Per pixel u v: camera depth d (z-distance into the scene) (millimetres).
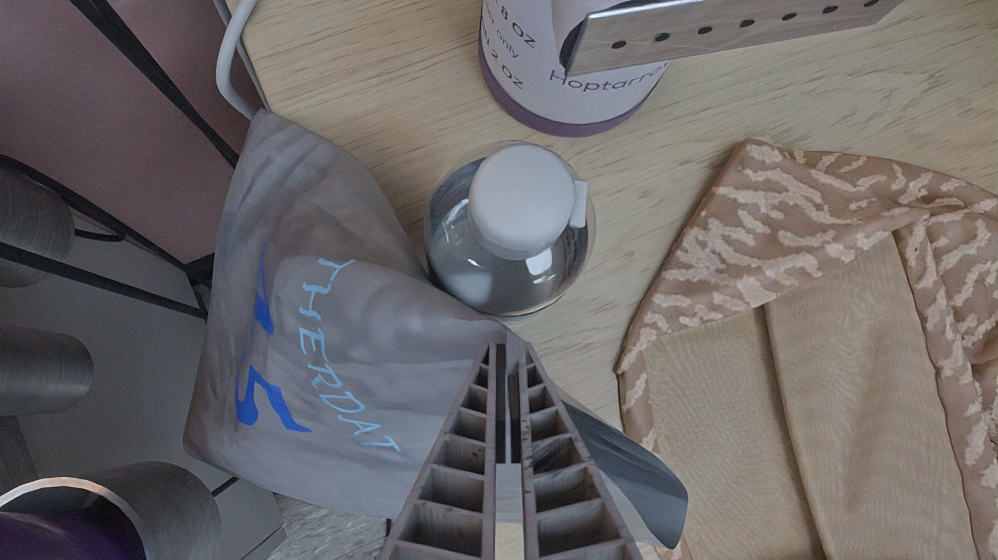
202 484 478
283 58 351
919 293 316
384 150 348
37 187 468
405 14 359
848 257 322
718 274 335
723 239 337
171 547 390
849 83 370
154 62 466
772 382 339
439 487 128
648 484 303
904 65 373
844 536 317
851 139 365
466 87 356
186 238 1002
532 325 341
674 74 364
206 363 340
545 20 264
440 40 358
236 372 299
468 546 117
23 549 277
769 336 335
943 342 311
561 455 137
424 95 354
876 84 371
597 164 354
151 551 363
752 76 367
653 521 306
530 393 152
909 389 313
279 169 319
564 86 299
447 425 140
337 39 355
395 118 351
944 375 309
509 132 354
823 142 364
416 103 353
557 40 184
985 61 377
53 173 686
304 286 225
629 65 197
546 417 145
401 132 350
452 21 360
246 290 306
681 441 335
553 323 341
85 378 477
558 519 116
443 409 229
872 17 199
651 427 334
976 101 373
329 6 357
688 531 328
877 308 320
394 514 294
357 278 210
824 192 331
